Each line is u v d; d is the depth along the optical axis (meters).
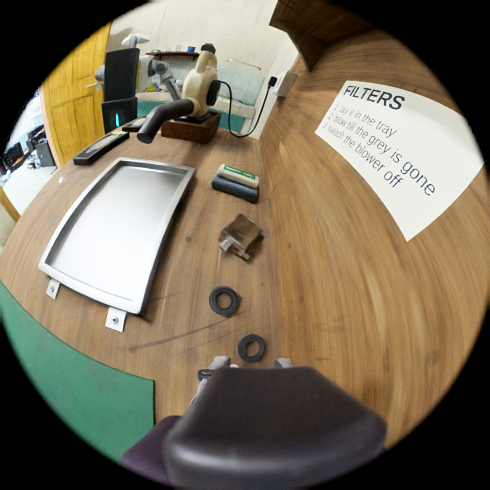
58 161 0.818
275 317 0.186
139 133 0.168
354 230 0.106
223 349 0.144
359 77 0.072
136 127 0.331
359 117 0.092
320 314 0.122
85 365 0.065
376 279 0.077
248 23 0.431
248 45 0.701
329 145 0.145
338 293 0.109
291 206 0.224
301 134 0.218
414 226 0.053
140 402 0.072
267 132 0.460
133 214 0.192
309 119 0.193
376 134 0.077
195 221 0.230
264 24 0.431
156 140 0.342
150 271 0.147
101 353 0.086
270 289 0.208
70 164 0.188
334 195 0.135
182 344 0.133
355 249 0.102
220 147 0.416
